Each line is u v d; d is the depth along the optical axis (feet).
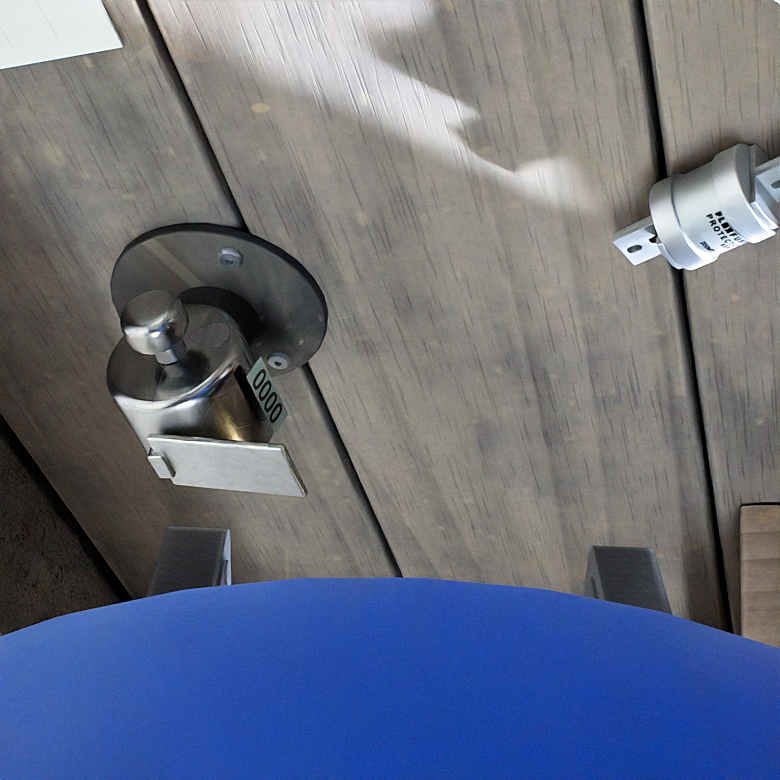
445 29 1.379
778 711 0.193
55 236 1.689
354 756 0.170
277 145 1.526
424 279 1.652
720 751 0.179
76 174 1.605
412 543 2.087
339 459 1.956
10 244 1.712
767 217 1.382
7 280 1.764
